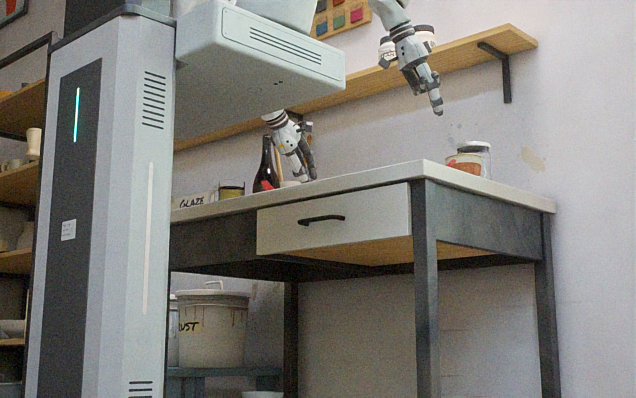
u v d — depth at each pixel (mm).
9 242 3884
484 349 2090
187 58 1294
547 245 1955
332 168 2587
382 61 1838
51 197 1335
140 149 1229
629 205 1877
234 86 1428
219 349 2462
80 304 1210
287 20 1375
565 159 2012
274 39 1324
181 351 2503
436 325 1544
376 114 2489
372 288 2390
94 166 1246
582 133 1990
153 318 1201
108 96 1252
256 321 2729
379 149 2457
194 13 1278
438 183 1638
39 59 4262
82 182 1265
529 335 2006
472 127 2226
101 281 1180
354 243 1695
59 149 1341
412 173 1586
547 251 1950
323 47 1418
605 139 1945
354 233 1683
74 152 1300
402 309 2299
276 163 2531
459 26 2314
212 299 2477
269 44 1313
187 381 2357
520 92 2135
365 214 1670
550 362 1891
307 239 1780
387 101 2465
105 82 1266
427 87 1800
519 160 2104
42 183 1372
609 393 1841
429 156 2317
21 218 3949
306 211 1796
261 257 1910
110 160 1216
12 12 4594
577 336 1917
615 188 1908
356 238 1677
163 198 1248
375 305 2371
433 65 2251
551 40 2093
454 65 2250
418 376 1526
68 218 1280
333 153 2595
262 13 1368
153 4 1309
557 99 2054
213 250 2041
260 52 1297
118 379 1145
